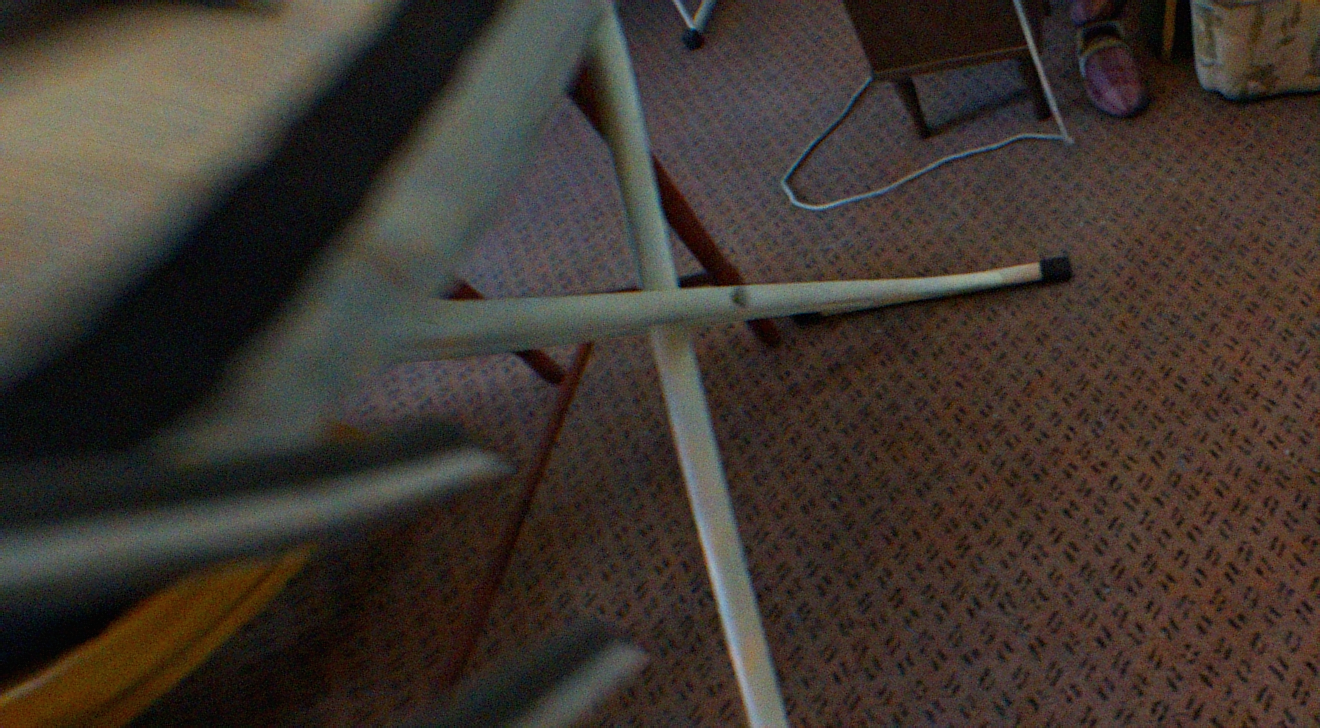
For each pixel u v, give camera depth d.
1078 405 1.130
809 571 1.036
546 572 1.080
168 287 0.181
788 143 1.537
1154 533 1.010
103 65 0.196
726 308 0.604
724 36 1.797
